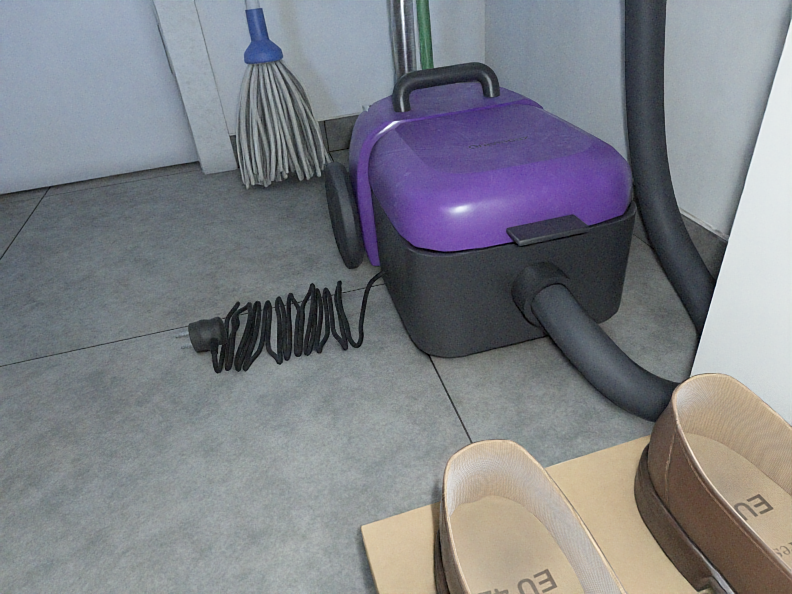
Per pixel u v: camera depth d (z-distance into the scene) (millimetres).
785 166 312
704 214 682
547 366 605
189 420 586
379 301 737
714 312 391
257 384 623
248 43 1089
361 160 684
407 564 315
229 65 1102
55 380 661
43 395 640
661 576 297
